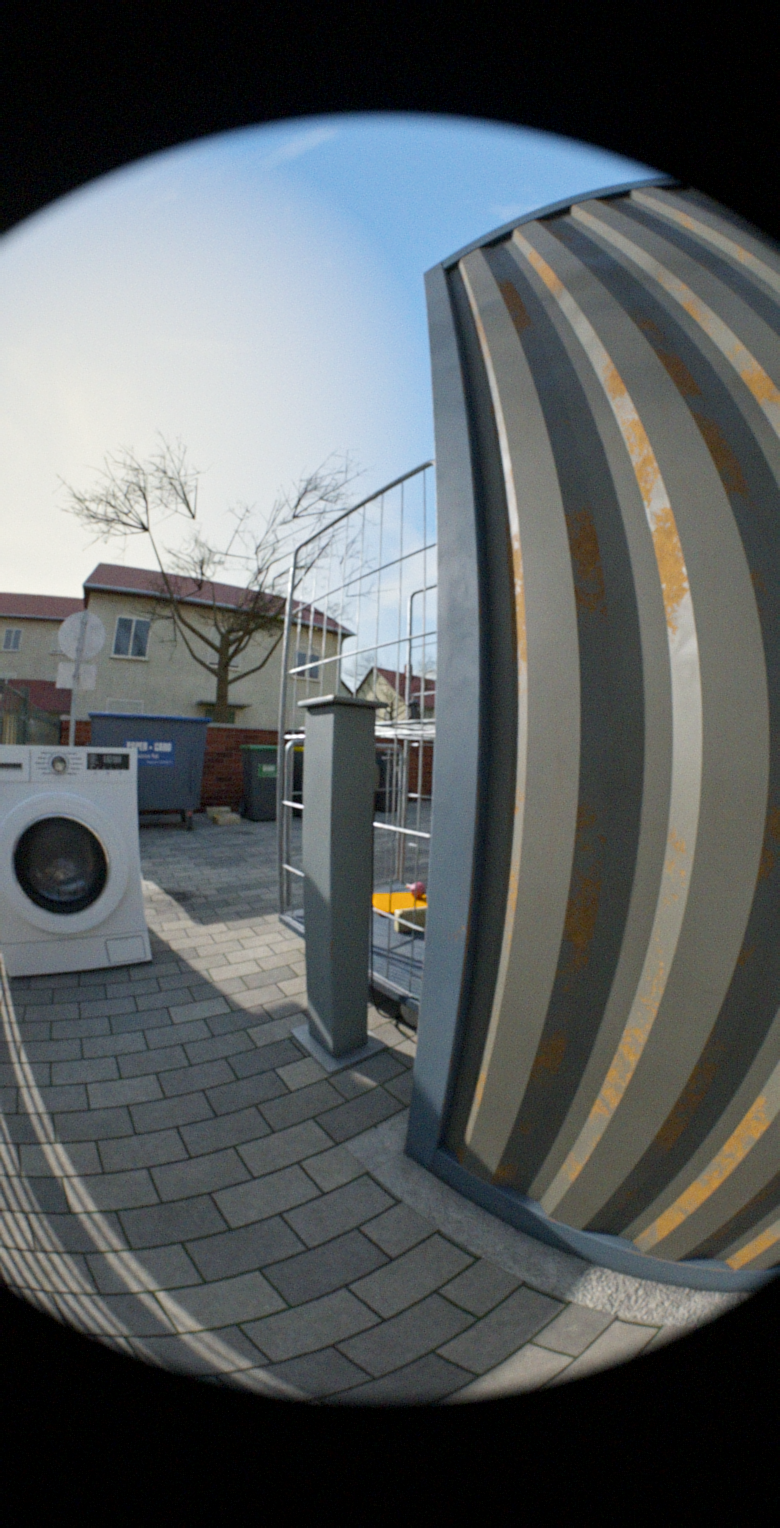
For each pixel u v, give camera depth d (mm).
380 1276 227
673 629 305
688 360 204
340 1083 764
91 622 2541
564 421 364
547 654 406
